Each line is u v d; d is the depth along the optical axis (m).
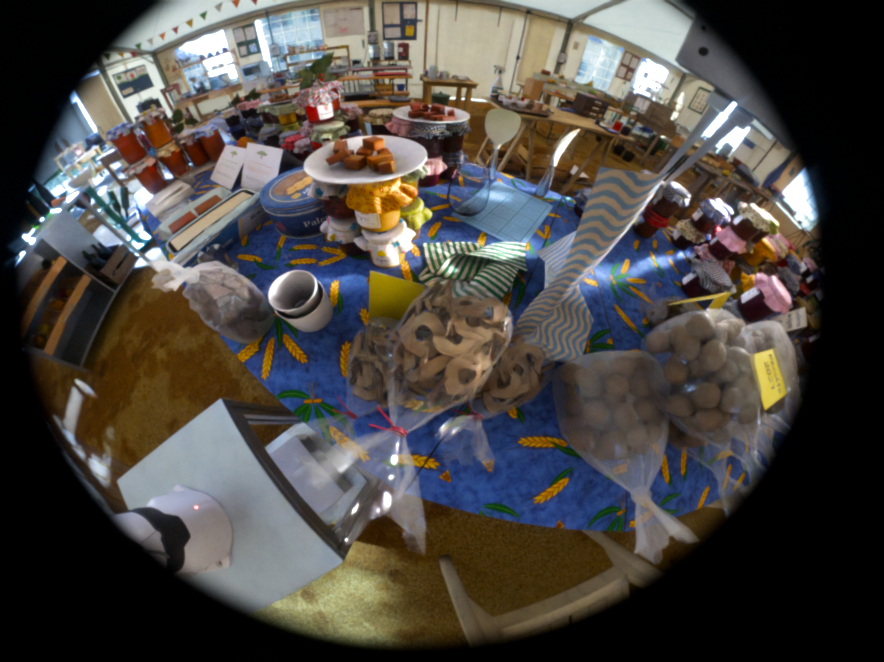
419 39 3.226
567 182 1.729
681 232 0.466
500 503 0.207
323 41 3.053
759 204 1.748
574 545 0.528
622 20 2.062
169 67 2.505
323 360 0.314
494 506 0.205
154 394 0.813
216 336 1.055
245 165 0.568
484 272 0.374
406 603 0.410
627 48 2.863
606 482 0.208
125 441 0.622
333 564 0.206
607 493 0.198
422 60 3.606
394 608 0.391
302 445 0.613
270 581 0.166
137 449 0.620
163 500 0.176
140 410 0.744
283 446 0.603
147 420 0.724
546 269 0.408
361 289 0.389
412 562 0.531
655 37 2.119
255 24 2.443
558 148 0.456
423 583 0.472
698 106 3.007
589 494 0.202
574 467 0.227
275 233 0.469
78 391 0.679
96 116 1.603
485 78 3.940
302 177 0.455
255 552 0.196
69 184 0.718
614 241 0.204
